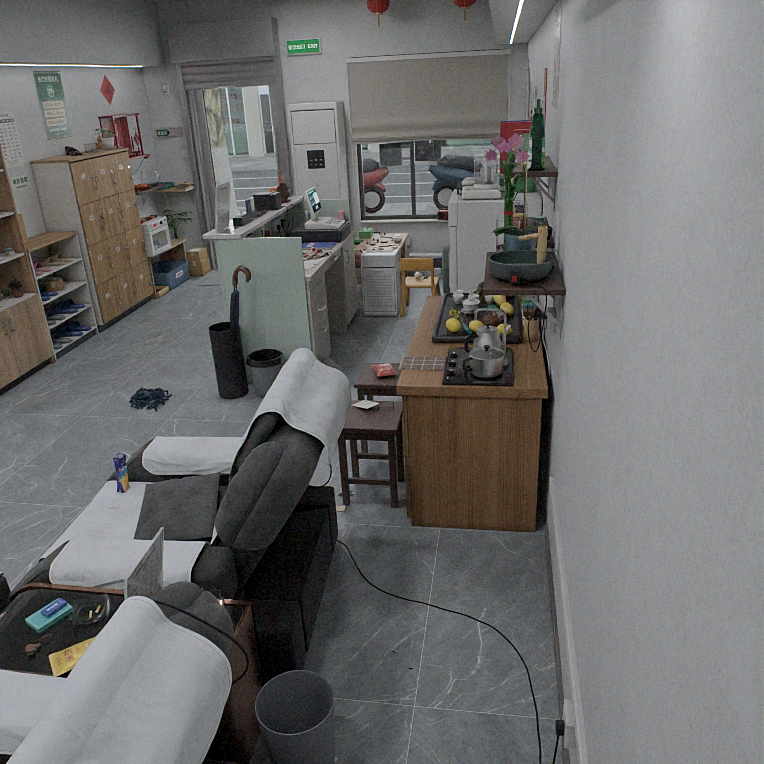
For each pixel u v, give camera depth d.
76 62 5.575
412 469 3.040
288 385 2.222
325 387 2.383
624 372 1.271
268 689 2.031
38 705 1.665
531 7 3.128
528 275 2.456
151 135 7.367
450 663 2.403
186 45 6.766
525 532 3.075
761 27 0.613
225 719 1.862
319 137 6.802
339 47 6.736
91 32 5.765
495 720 2.176
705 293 0.778
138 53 6.536
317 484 3.533
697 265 0.812
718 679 0.698
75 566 2.173
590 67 1.821
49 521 3.333
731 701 0.657
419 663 2.410
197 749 1.210
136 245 6.433
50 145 5.695
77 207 5.535
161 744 1.122
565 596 2.098
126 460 2.930
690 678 0.797
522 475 2.962
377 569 2.893
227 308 4.578
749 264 0.641
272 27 6.594
